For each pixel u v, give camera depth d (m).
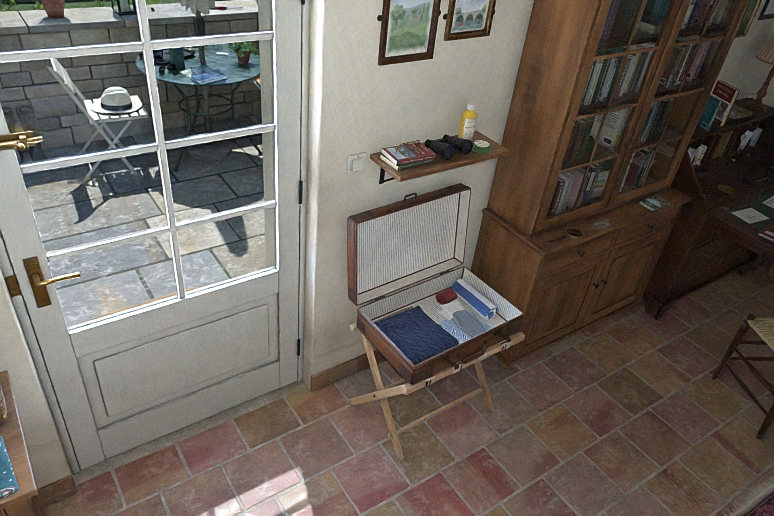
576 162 2.747
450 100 2.462
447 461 2.738
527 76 2.533
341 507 2.510
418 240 2.722
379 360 3.171
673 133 3.129
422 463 2.717
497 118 2.684
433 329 2.562
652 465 2.832
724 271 3.958
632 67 2.622
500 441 2.855
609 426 2.994
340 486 2.588
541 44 2.429
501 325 2.570
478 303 2.740
